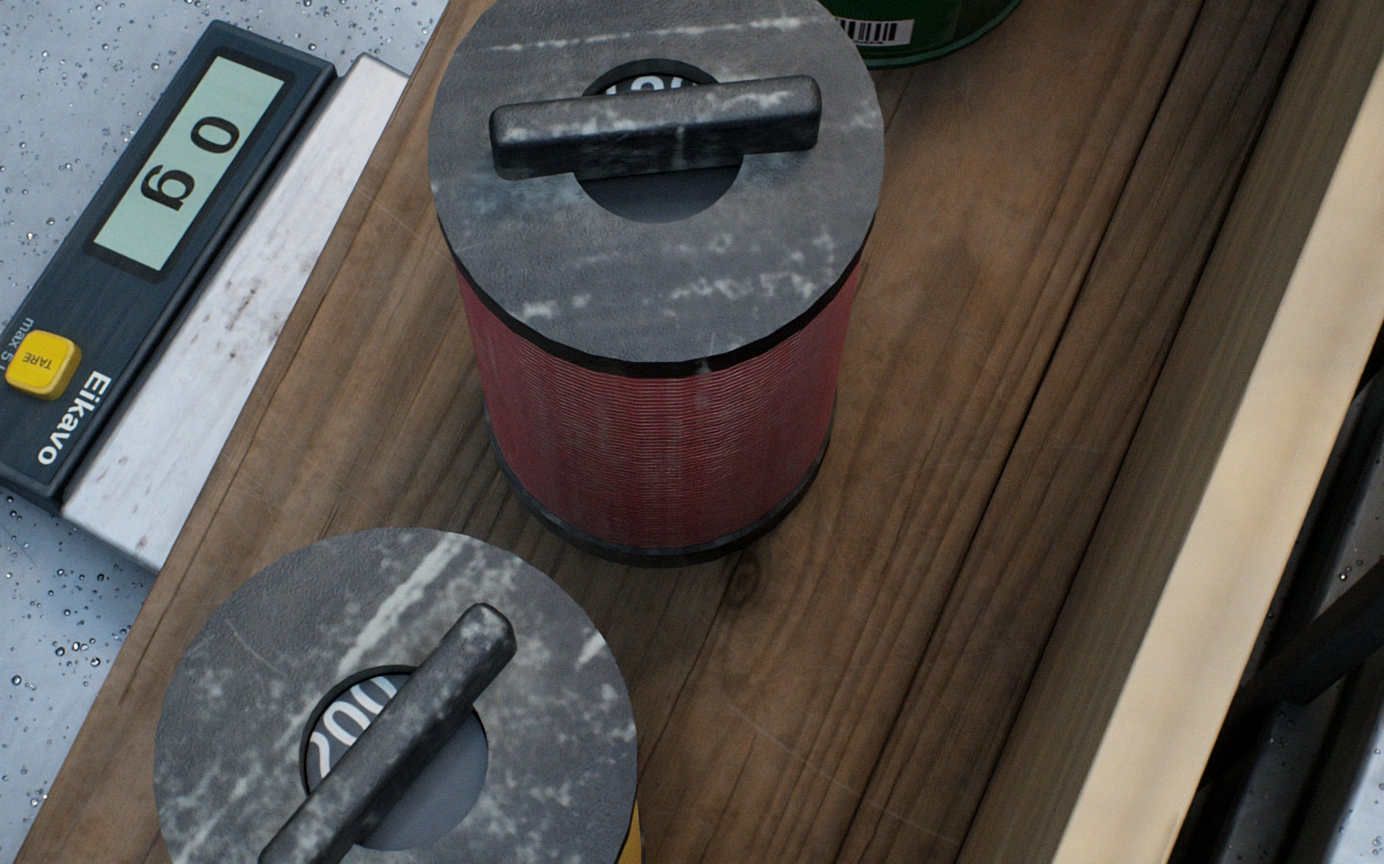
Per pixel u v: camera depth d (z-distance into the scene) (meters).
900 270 0.661
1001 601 0.639
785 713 0.633
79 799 0.629
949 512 0.645
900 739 0.631
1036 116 0.671
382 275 0.662
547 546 0.644
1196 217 0.664
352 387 0.654
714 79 0.497
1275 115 0.635
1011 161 0.668
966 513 0.645
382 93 1.029
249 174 1.037
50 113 1.093
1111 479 0.647
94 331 1.029
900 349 0.656
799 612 0.639
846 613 0.639
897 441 0.650
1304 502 0.377
